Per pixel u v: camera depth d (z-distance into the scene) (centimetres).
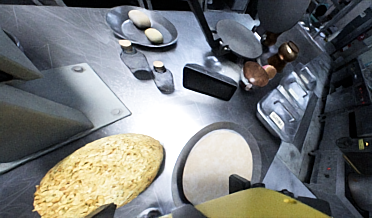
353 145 128.1
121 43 18.5
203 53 39.0
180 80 30.7
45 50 20.4
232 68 43.1
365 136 125.4
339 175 110.6
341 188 103.9
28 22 20.8
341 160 123.7
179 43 35.7
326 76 366.2
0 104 9.5
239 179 9.6
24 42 19.5
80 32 24.1
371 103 157.5
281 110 37.9
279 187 37.3
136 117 22.8
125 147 15.1
